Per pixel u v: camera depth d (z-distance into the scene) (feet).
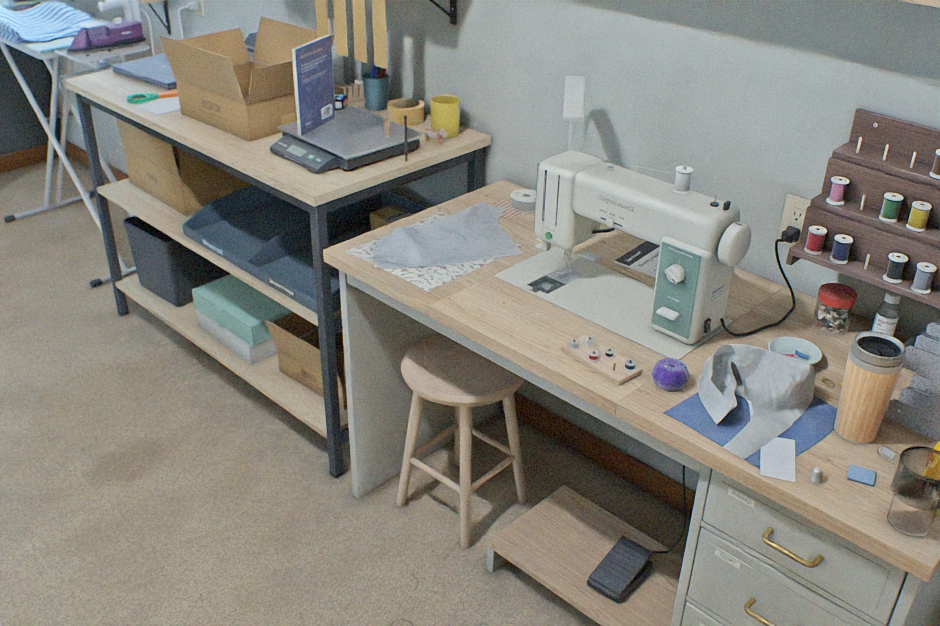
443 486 8.439
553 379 5.716
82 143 14.813
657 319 6.005
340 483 8.453
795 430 5.185
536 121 7.794
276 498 8.265
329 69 7.840
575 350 5.807
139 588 7.323
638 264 6.873
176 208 9.567
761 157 6.433
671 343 5.967
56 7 11.351
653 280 6.696
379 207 9.351
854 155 5.681
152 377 9.858
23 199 13.835
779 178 6.392
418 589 7.374
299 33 8.554
